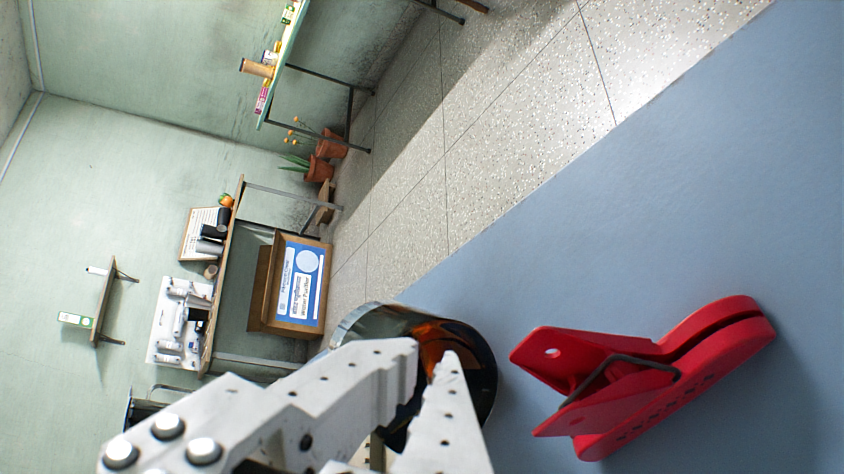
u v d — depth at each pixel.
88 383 2.799
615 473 0.199
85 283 3.046
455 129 2.173
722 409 0.163
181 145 3.838
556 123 1.517
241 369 3.339
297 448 0.093
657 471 0.180
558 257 0.270
